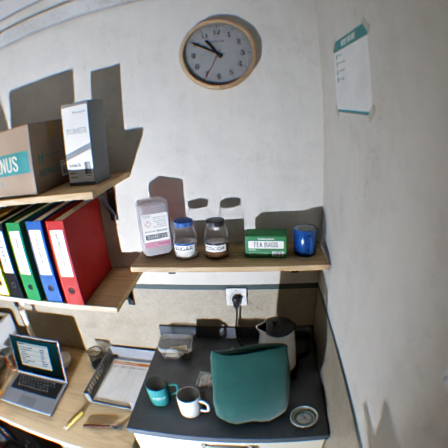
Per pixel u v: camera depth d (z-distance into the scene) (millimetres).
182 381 1149
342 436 717
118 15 951
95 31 978
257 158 1118
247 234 1096
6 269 1027
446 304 327
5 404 1076
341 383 814
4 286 1070
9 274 1034
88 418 1100
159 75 1035
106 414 1134
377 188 590
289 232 1206
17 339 1279
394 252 513
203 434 903
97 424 1075
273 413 908
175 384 1043
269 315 1349
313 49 955
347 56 666
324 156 1081
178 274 1313
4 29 961
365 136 634
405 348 438
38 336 1565
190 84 1041
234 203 1185
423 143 380
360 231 715
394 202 508
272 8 911
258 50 977
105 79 1050
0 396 1117
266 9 914
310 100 1025
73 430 1023
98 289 1143
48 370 1274
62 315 1474
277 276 1277
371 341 608
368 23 487
